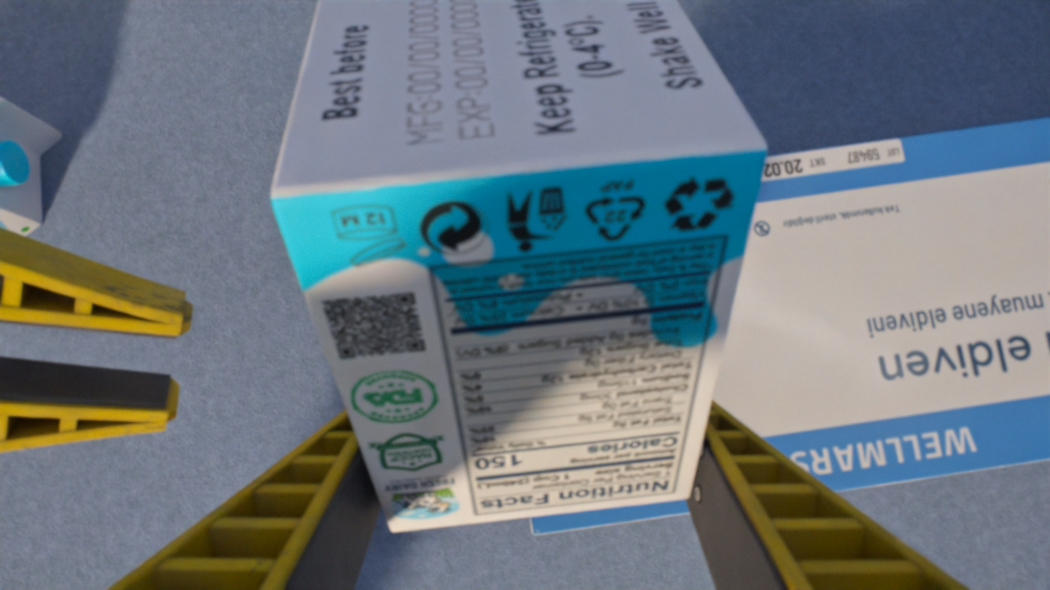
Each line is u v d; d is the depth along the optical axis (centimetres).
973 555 30.1
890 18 33.8
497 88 9.8
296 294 32.6
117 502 31.4
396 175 8.5
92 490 31.5
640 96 9.5
